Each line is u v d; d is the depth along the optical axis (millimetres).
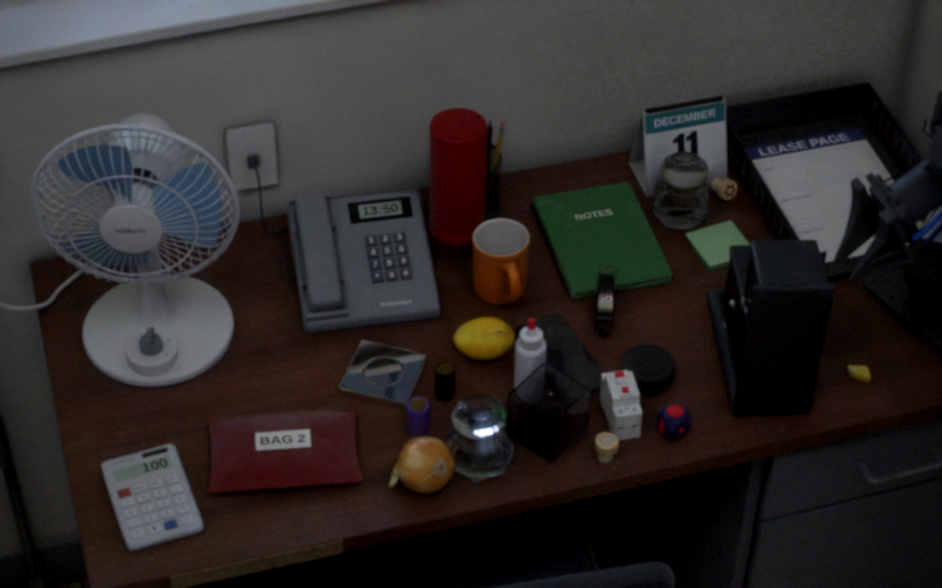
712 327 2720
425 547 2780
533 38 2799
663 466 2535
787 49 2954
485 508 2484
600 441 2523
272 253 2818
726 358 2653
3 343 2898
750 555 2819
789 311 2466
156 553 2421
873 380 2650
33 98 2615
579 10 2788
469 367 2660
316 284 2682
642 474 2529
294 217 2773
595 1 2785
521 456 2545
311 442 2517
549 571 2761
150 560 2412
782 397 2577
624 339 2701
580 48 2836
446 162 2652
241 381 2635
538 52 2819
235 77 2693
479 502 2489
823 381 2648
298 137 2798
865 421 2596
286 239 2840
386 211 2786
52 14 2599
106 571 2398
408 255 2753
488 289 2727
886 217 2319
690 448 2558
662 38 2868
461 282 2779
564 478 2519
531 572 2761
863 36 2980
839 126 3038
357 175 2879
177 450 2544
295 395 2618
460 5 2721
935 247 2629
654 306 2749
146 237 2465
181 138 2411
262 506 2479
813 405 2615
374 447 2554
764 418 2598
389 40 2727
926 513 2814
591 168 2962
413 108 2823
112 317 2682
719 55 2923
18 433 3034
